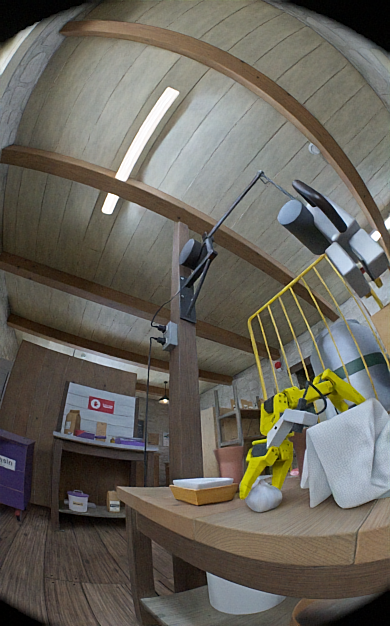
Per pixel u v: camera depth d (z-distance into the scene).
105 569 0.456
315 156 1.340
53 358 2.155
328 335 0.911
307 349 3.447
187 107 1.092
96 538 0.857
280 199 1.773
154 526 0.321
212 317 3.231
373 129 0.854
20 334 3.457
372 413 0.145
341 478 0.130
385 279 2.317
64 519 1.064
